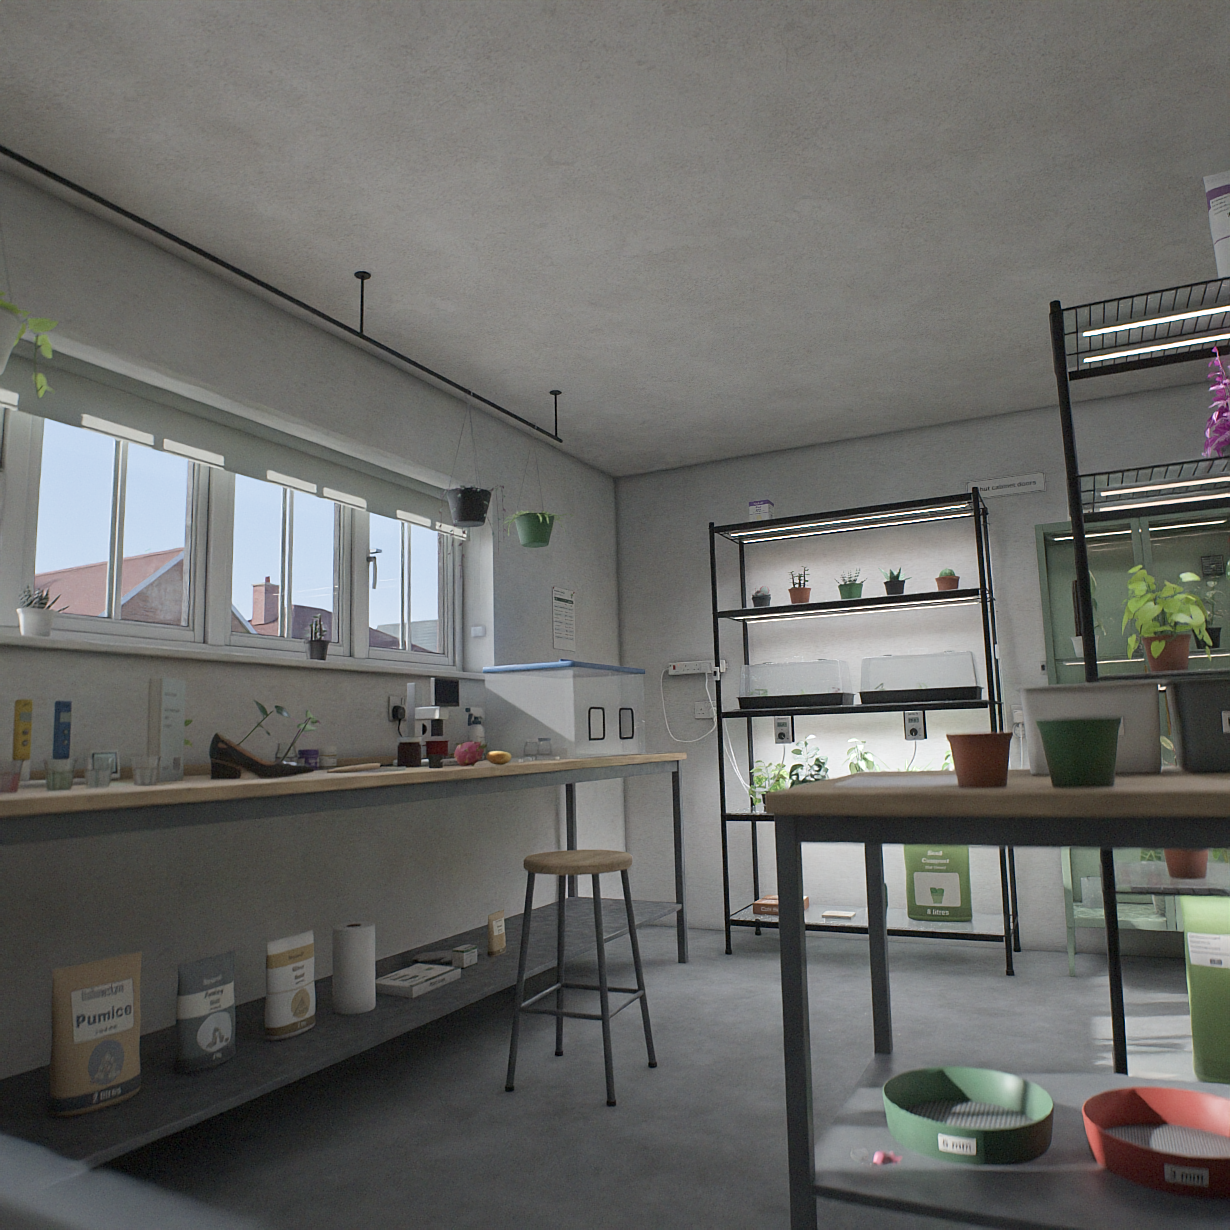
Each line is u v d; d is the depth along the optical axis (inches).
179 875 98.36
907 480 173.32
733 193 95.80
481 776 106.52
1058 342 83.25
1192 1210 51.51
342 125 82.99
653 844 189.47
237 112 80.52
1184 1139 60.29
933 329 130.07
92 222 95.03
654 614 194.69
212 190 92.05
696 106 81.97
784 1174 78.98
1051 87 79.78
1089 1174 56.70
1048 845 53.26
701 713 187.26
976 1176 57.34
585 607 185.52
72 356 94.49
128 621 103.34
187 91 77.47
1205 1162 52.82
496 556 158.53
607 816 186.44
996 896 158.89
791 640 180.54
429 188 93.37
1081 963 144.85
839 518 164.01
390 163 88.96
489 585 157.21
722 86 79.40
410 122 82.98
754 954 159.97
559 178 92.40
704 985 141.10
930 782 65.06
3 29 69.09
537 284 114.41
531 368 140.74
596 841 181.51
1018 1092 66.81
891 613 172.22
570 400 154.72
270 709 111.69
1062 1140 61.74
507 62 75.77
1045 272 113.76
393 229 100.79
